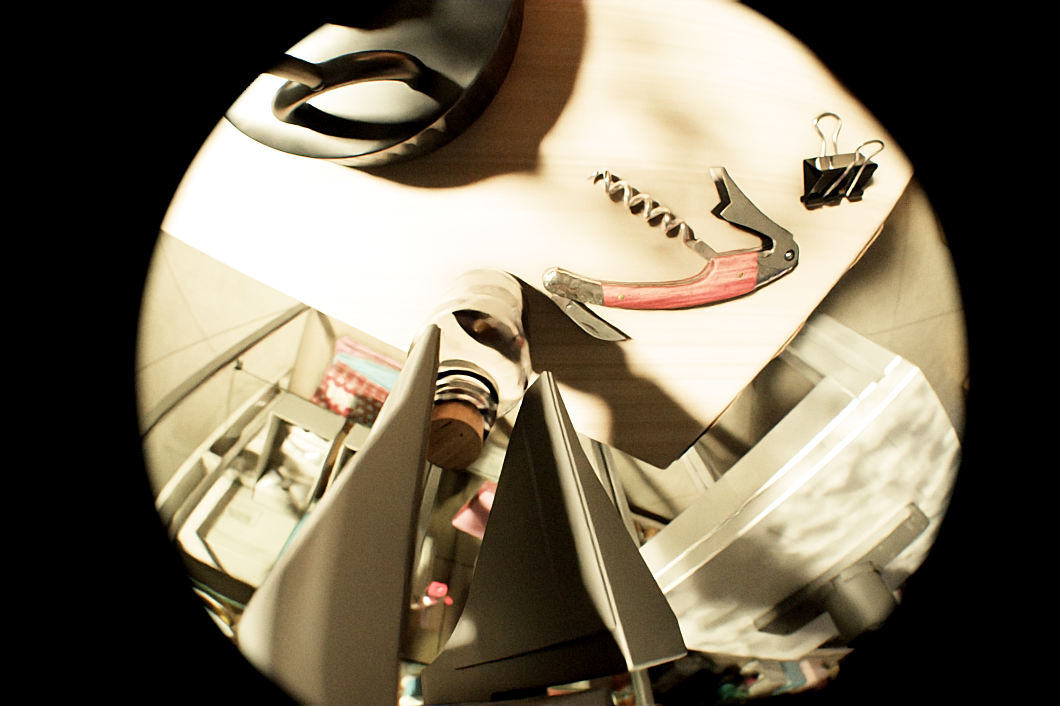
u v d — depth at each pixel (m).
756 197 0.154
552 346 0.183
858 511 0.265
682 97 0.133
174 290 0.975
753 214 0.146
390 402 0.088
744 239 0.163
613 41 0.122
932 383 1.377
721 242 0.163
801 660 1.346
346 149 0.107
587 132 0.138
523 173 0.144
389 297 0.165
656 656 0.068
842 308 1.171
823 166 0.137
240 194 0.137
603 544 0.079
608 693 0.057
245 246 0.148
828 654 1.457
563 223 0.155
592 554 0.077
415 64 0.087
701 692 1.119
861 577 0.283
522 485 0.103
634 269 0.167
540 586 0.086
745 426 1.395
